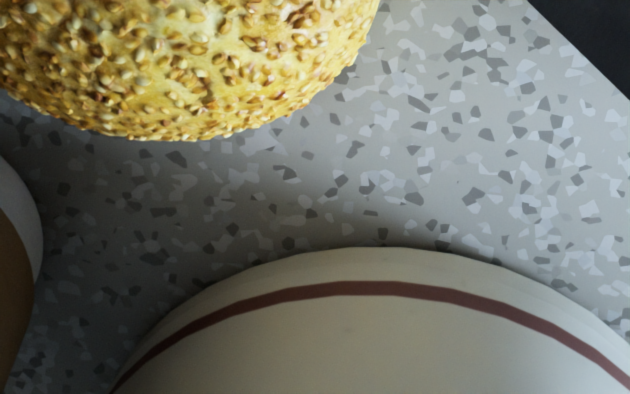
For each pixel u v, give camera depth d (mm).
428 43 204
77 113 179
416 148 213
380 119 211
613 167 213
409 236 221
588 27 53
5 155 215
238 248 223
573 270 223
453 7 201
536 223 219
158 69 169
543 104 208
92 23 165
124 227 221
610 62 51
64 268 226
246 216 220
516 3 201
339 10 174
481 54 205
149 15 164
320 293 207
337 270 212
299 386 186
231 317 208
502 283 216
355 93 208
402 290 207
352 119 211
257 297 211
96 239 223
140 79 169
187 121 179
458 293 209
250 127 189
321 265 215
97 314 230
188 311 219
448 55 205
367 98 209
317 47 176
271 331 200
